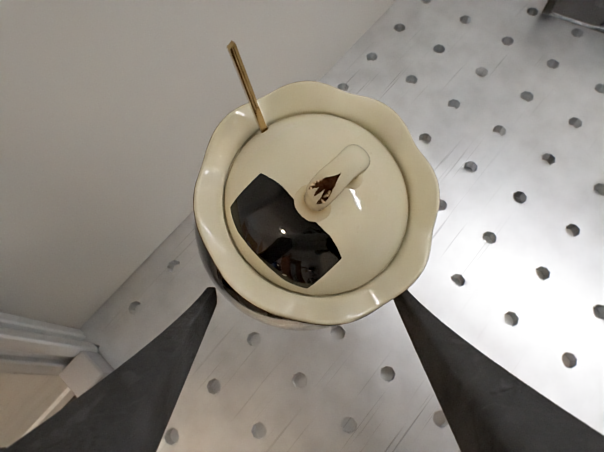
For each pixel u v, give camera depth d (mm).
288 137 147
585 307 352
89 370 345
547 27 454
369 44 468
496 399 93
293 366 357
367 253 146
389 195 149
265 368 359
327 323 145
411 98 438
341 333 375
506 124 418
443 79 443
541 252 371
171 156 341
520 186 394
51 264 308
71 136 257
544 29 453
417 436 330
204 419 349
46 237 289
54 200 276
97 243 334
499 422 86
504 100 428
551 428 83
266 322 180
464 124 422
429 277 373
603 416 323
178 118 321
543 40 449
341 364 354
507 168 402
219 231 148
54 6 205
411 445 329
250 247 146
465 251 378
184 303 385
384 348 355
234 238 150
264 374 357
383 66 456
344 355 356
